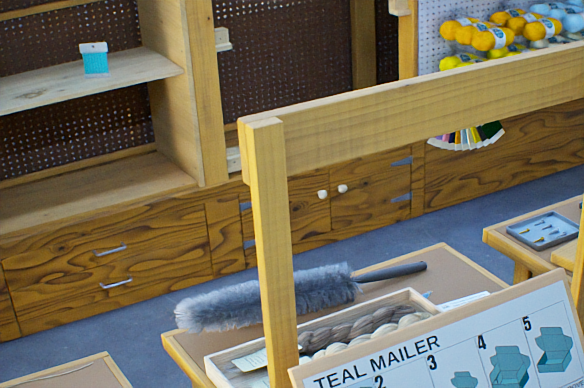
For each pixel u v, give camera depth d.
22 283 2.990
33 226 2.956
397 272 1.753
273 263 1.137
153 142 3.487
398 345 1.201
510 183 3.916
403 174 3.591
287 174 1.112
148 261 3.197
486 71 1.193
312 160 1.120
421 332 1.217
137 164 3.338
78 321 3.164
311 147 1.111
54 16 3.076
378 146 1.161
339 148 1.132
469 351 1.243
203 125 3.085
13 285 2.976
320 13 3.589
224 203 3.244
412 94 1.150
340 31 3.672
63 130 3.287
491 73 1.199
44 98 2.795
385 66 3.859
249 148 1.059
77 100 3.261
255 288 1.611
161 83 3.211
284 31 3.549
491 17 3.418
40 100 2.781
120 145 3.428
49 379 1.527
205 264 3.323
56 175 3.327
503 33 3.194
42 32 3.081
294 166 1.111
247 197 3.281
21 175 3.282
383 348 1.193
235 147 3.430
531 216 1.964
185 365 1.564
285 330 1.198
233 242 3.340
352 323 1.631
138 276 3.205
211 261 3.339
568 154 4.022
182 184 3.177
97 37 3.190
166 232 3.180
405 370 1.202
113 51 3.282
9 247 2.908
